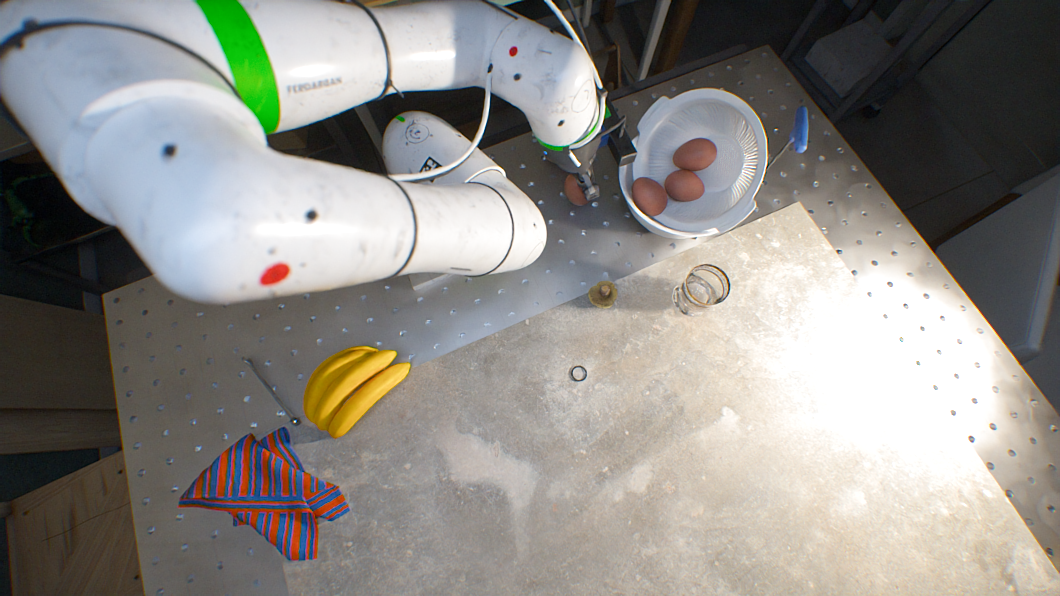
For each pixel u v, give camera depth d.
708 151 0.768
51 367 1.361
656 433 0.757
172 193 0.235
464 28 0.518
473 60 0.542
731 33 2.221
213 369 0.799
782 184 0.913
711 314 0.823
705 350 0.802
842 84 1.782
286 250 0.272
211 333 0.821
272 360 0.804
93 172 0.254
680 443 0.751
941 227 1.867
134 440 0.760
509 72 0.541
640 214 0.766
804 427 0.758
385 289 0.852
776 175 0.920
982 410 0.766
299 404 0.778
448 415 0.769
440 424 0.764
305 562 0.697
